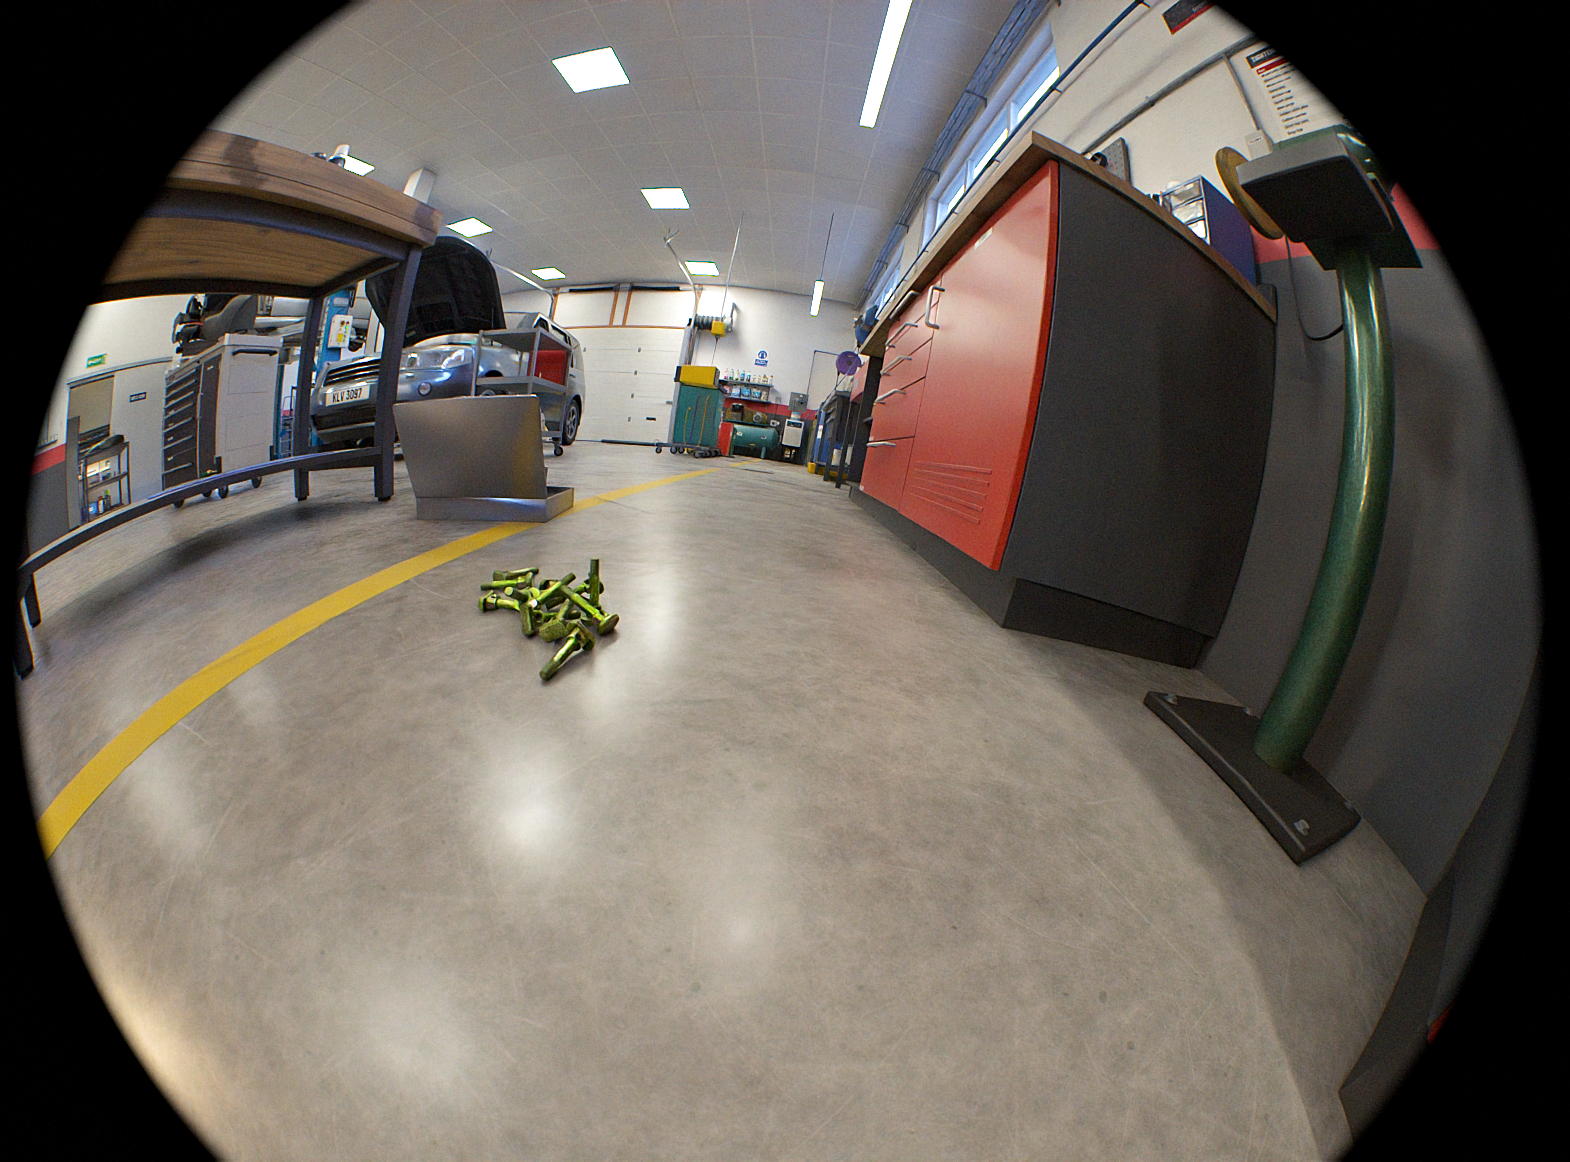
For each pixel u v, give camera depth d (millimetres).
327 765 177
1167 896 191
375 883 132
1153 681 583
